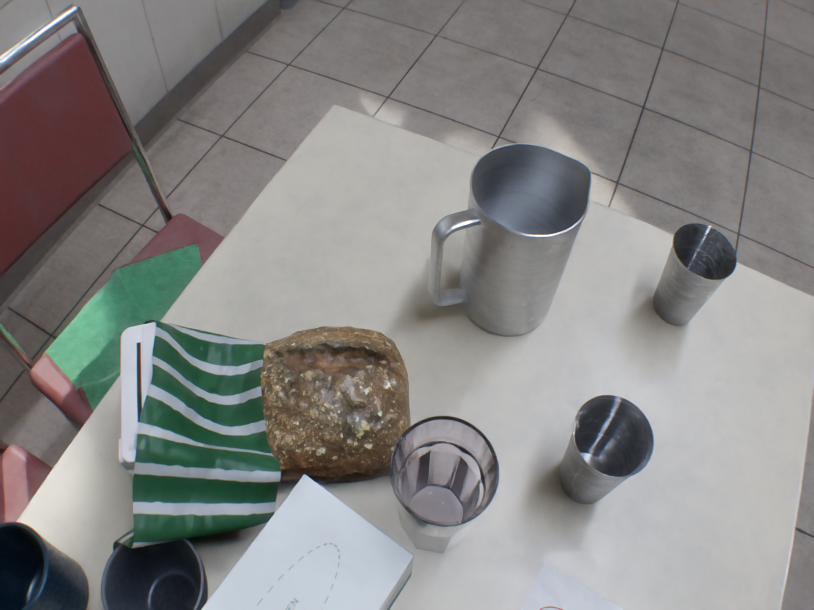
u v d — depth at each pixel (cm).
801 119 209.8
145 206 181.3
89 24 153.5
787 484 60.6
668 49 228.5
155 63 183.1
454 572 56.5
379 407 57.5
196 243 113.1
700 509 59.4
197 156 192.4
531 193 67.2
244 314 71.2
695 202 185.0
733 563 56.4
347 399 56.7
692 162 194.5
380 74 214.5
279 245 76.5
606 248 76.9
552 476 61.5
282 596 48.4
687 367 68.1
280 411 56.6
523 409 65.3
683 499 60.0
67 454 61.8
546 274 61.4
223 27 206.1
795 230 180.2
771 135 203.8
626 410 55.5
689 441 63.4
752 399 65.9
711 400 65.9
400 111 203.9
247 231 77.7
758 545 57.3
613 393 66.3
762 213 183.5
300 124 200.2
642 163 193.3
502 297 64.4
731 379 67.3
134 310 104.0
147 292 107.2
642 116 205.8
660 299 69.9
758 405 65.5
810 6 256.9
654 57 225.0
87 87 91.1
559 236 56.7
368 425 56.6
